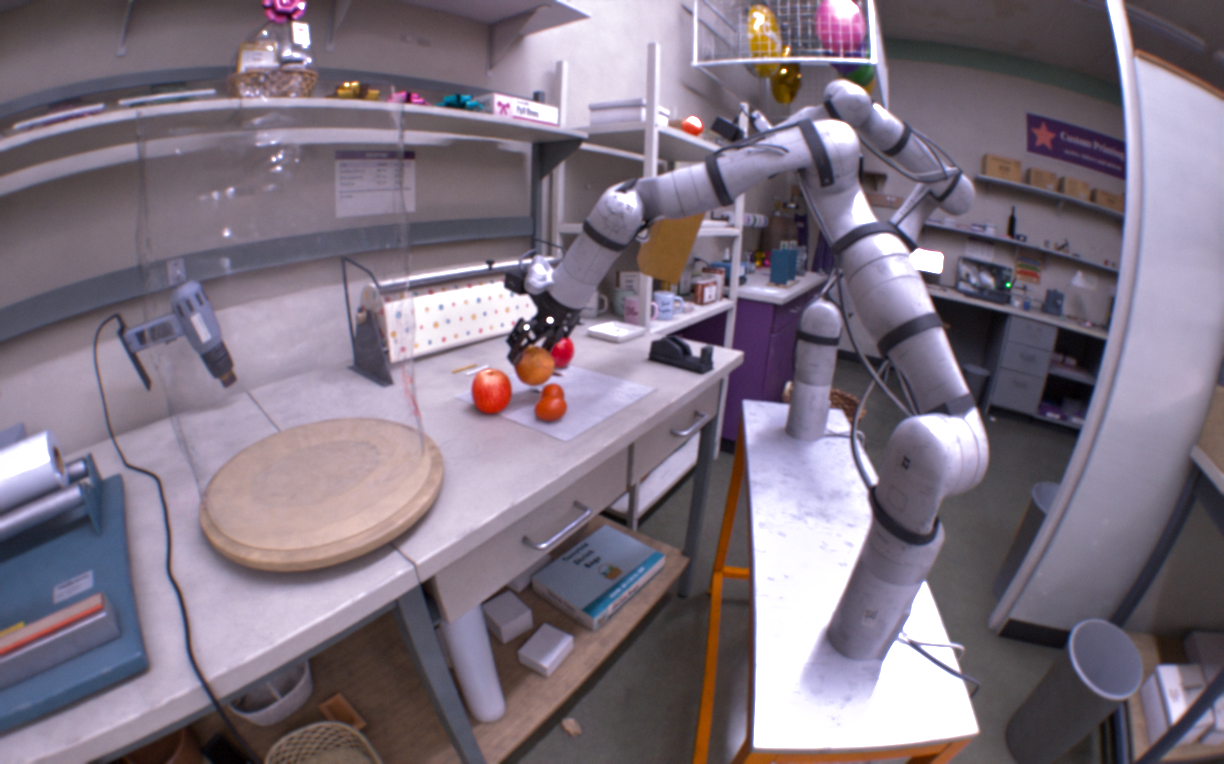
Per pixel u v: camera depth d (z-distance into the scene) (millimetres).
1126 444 773
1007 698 855
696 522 1382
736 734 978
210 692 234
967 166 3034
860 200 557
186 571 351
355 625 434
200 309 649
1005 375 2801
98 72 363
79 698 131
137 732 161
